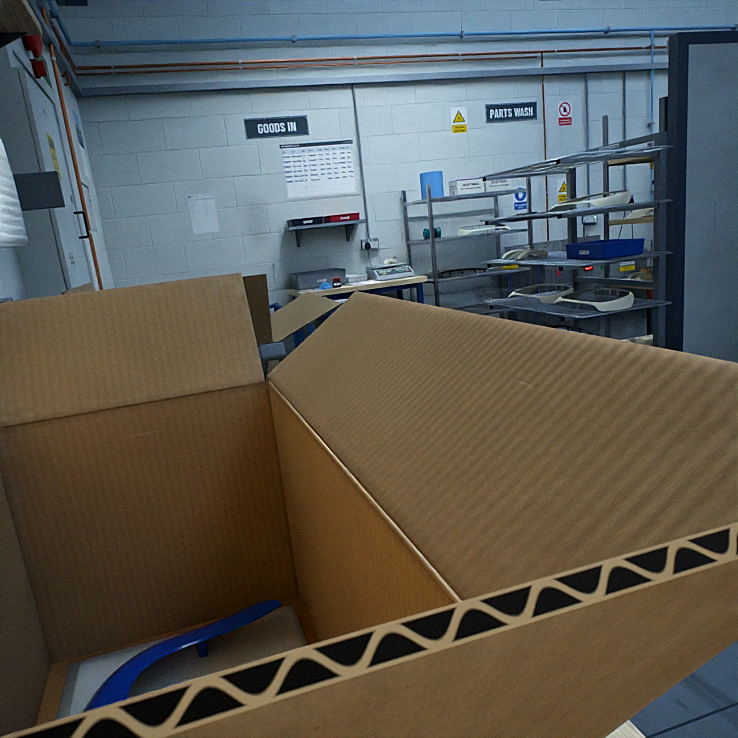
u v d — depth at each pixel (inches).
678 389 8.80
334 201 197.91
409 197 204.71
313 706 2.02
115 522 23.72
